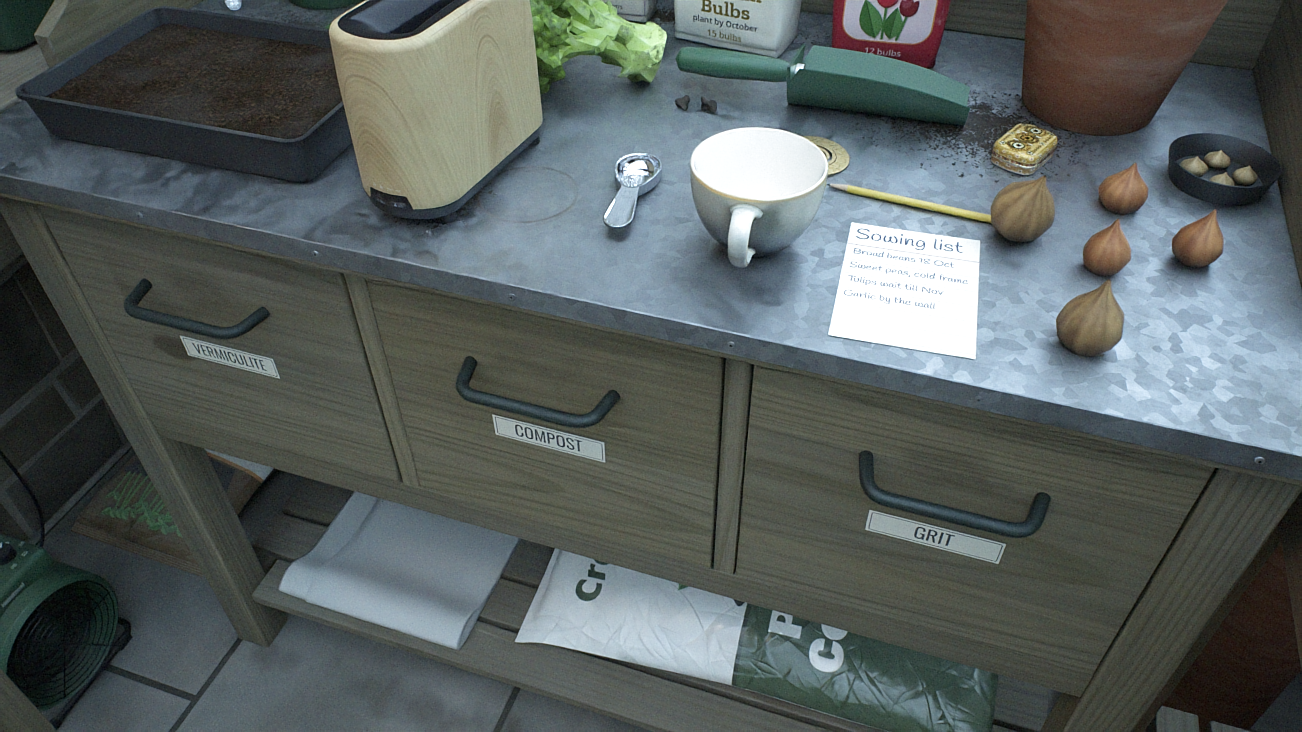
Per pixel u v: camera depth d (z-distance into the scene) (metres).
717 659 1.283
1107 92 0.877
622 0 1.088
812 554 0.911
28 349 1.583
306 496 1.570
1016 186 0.771
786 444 0.824
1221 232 0.753
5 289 1.519
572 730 1.416
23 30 1.053
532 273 0.769
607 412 0.840
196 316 0.985
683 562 0.995
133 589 1.598
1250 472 0.648
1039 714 1.290
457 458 0.999
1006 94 0.978
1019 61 1.030
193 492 1.266
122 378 1.113
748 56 0.953
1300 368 0.684
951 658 0.952
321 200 0.847
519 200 0.845
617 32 0.941
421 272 0.784
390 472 1.059
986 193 0.848
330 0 1.132
